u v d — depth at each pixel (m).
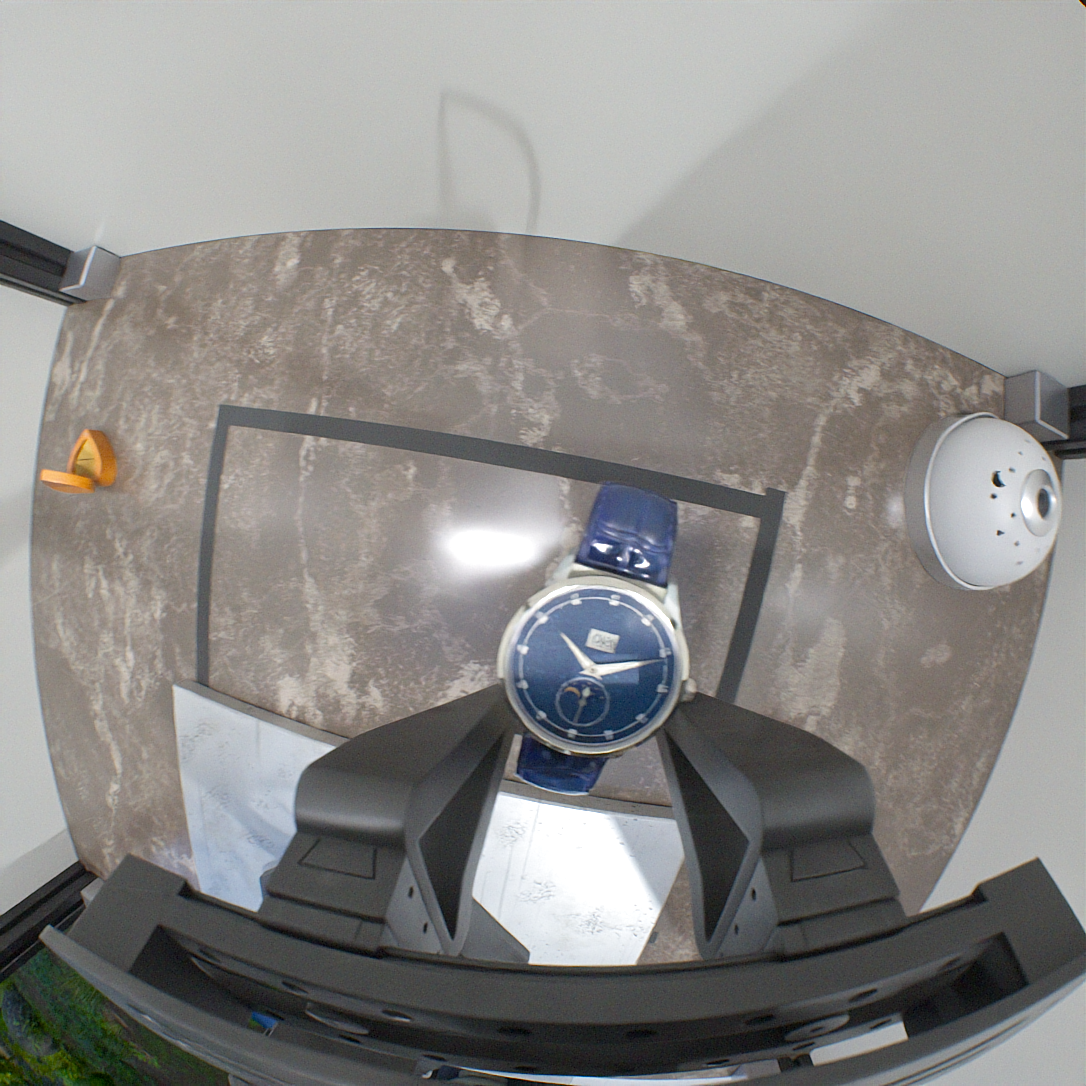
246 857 0.292
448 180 0.208
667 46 0.103
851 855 0.055
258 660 0.294
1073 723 0.191
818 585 0.262
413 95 0.142
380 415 0.275
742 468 0.261
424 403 0.272
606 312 0.260
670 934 0.287
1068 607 0.220
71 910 0.291
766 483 0.260
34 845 0.286
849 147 0.122
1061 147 0.063
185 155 0.166
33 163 0.126
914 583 0.256
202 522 0.290
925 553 0.244
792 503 0.260
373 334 0.272
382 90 0.138
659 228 0.225
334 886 0.057
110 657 0.309
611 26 0.098
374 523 0.280
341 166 0.195
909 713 0.262
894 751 0.264
